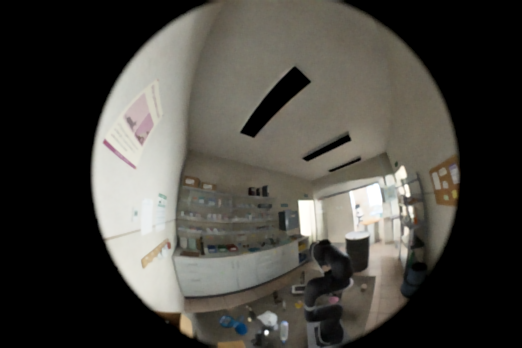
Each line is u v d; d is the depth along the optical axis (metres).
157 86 0.184
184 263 0.700
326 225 3.333
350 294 0.266
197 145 1.635
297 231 2.937
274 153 2.216
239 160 2.394
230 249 1.419
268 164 2.701
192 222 1.359
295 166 2.905
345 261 0.207
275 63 0.607
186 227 1.243
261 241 2.104
